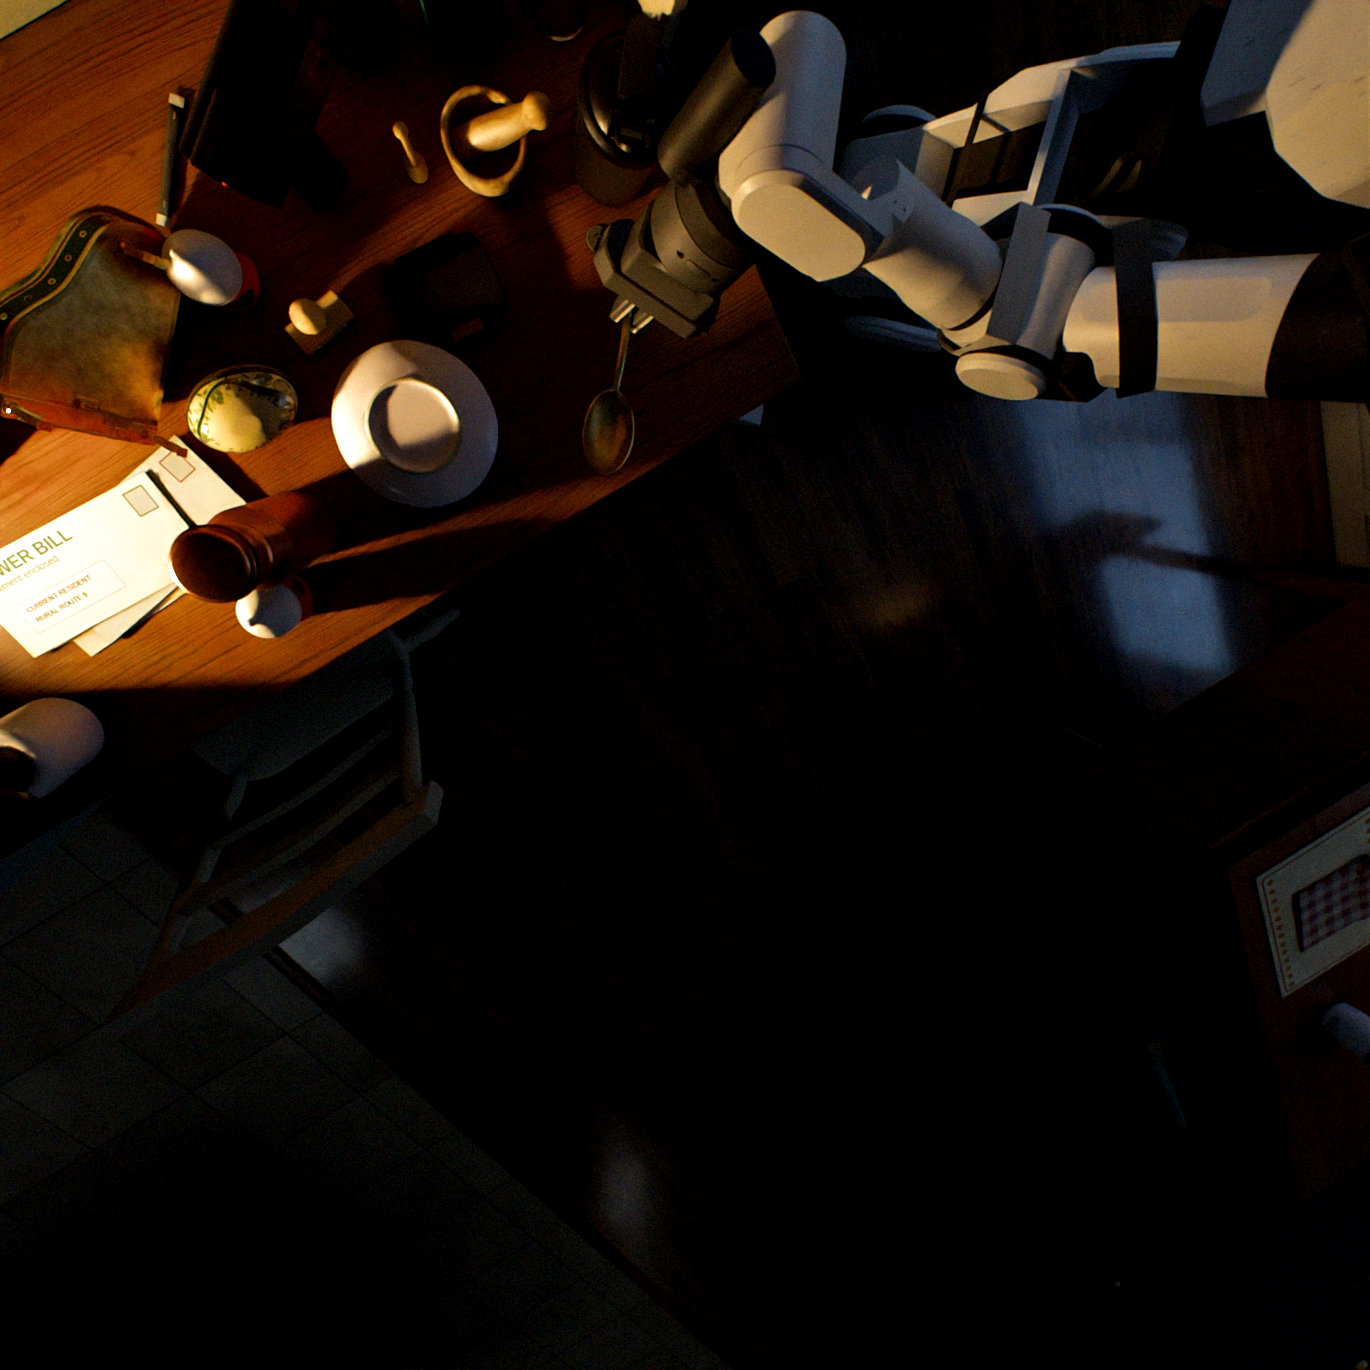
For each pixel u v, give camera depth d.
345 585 0.821
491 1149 2.188
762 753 1.913
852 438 1.667
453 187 0.713
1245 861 1.348
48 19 0.610
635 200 0.752
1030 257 0.553
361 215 0.705
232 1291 2.139
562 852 1.882
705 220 0.510
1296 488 2.001
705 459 1.608
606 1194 2.380
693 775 1.889
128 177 0.657
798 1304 2.856
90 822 1.585
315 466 0.772
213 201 0.676
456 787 1.750
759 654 1.808
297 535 0.662
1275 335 0.465
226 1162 1.989
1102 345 0.546
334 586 0.819
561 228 0.746
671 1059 2.230
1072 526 1.882
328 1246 2.184
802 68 0.445
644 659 1.743
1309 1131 1.764
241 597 0.579
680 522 1.645
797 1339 2.943
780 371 0.846
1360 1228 2.653
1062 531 1.881
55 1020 1.730
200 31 0.633
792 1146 2.507
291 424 0.753
